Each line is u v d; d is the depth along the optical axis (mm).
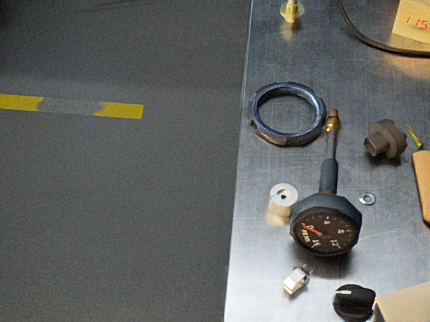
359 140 1044
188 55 2370
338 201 897
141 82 2307
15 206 2057
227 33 2424
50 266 1958
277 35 1154
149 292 1919
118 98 2271
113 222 2032
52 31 2421
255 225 968
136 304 1901
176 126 2214
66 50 2376
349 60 1126
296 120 1063
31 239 2001
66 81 2306
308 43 1145
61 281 1934
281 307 905
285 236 959
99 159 2146
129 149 2166
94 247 1989
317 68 1117
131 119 2227
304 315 900
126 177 2113
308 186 1001
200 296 1914
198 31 2428
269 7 1187
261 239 956
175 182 2105
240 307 905
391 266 937
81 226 2024
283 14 1157
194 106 2256
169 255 1978
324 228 908
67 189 2089
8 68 2332
